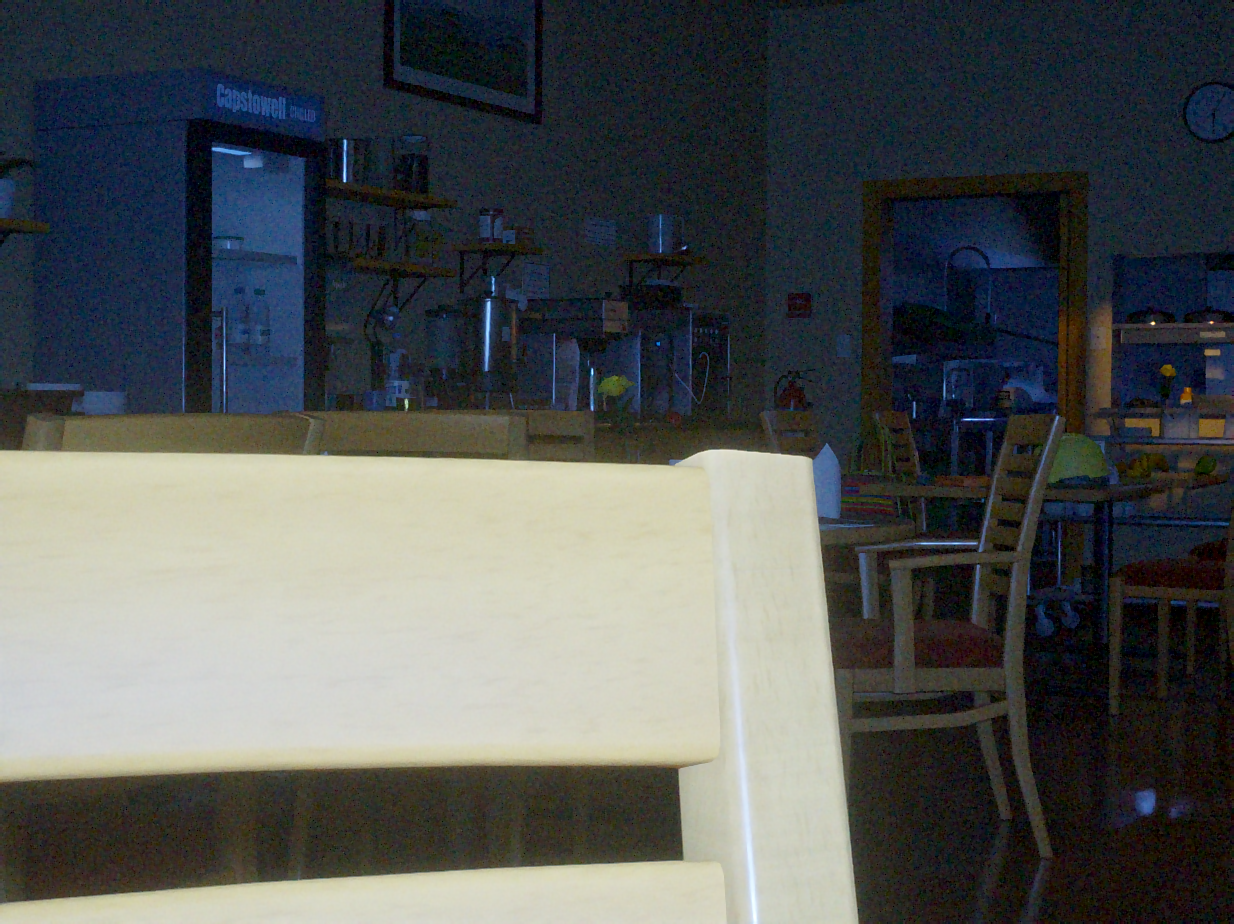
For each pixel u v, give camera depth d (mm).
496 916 466
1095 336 10708
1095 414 10727
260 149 6453
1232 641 6513
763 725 486
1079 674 7760
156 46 7070
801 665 495
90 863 2338
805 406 11343
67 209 6438
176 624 456
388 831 4814
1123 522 8668
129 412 6344
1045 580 12013
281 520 470
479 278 8917
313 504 473
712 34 10889
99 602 451
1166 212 10540
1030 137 10850
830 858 485
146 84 6286
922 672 4551
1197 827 4928
